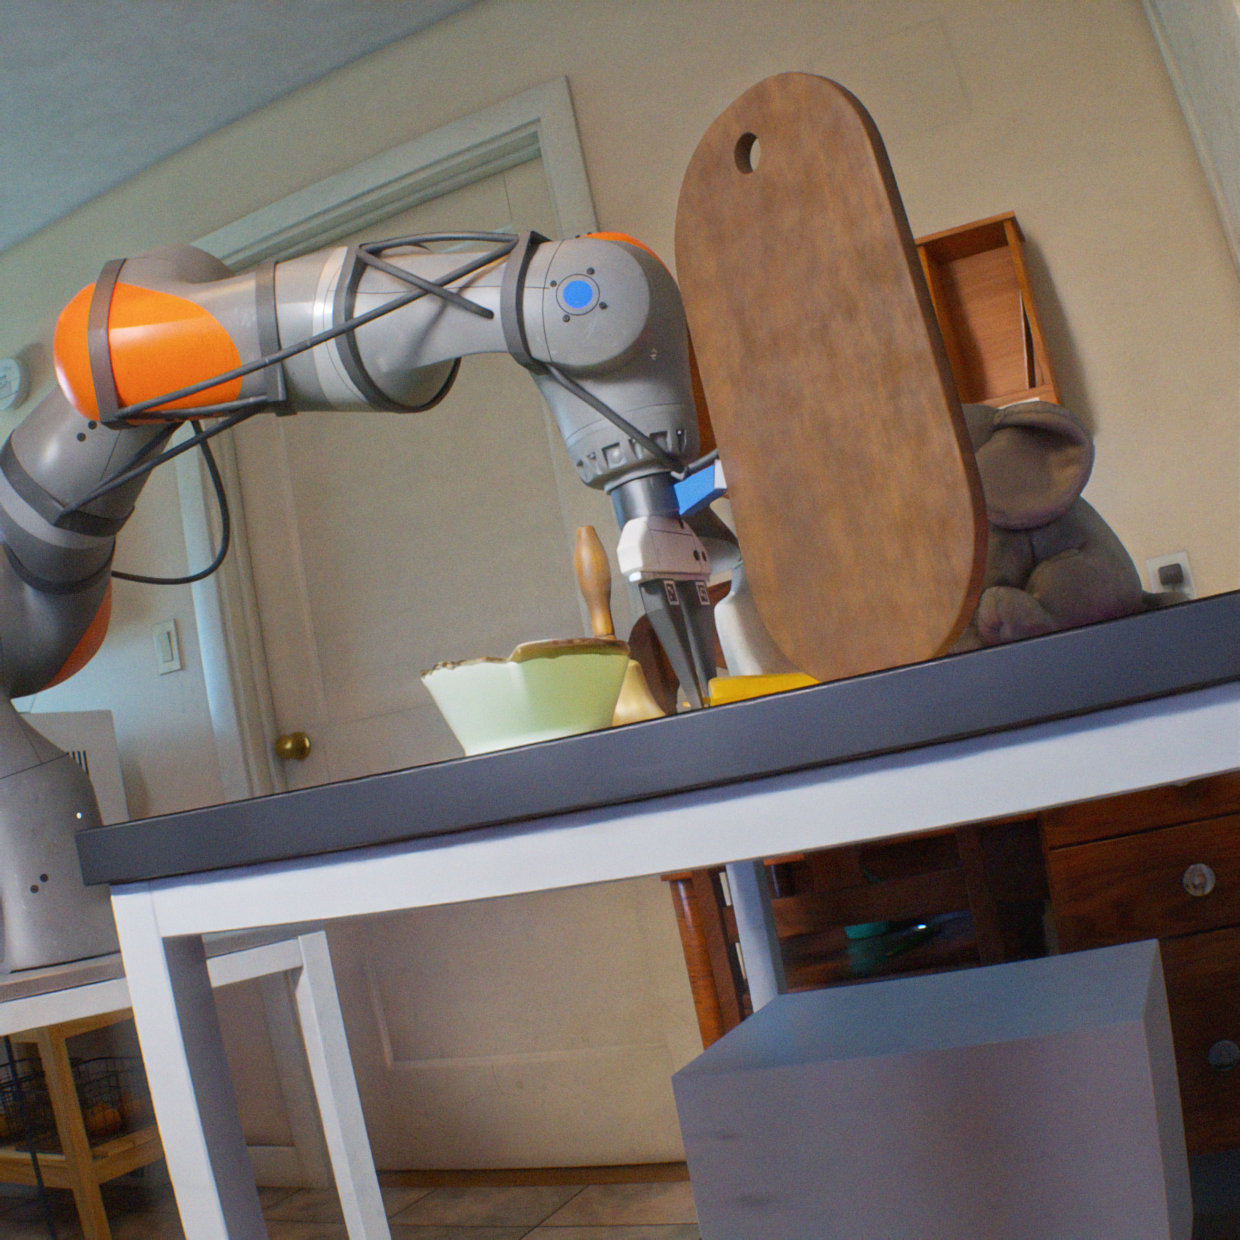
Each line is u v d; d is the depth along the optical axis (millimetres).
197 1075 673
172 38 2419
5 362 3058
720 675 2303
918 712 498
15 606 1243
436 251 2671
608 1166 2463
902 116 2186
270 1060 2699
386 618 2709
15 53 2310
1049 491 994
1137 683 463
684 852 549
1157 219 2003
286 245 2772
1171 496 1992
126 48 2409
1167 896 1533
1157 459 2002
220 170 2824
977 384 2119
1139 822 1551
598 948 2492
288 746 2719
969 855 1580
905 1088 985
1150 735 470
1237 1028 1486
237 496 2849
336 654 2759
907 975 1626
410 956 2667
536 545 2568
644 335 936
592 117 2436
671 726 542
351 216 2701
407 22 2570
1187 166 1980
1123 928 1554
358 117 2667
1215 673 451
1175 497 1989
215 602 2760
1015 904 1940
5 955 1150
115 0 2238
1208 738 460
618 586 2480
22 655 1255
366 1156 1268
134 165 2893
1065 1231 924
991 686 487
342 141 2681
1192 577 1972
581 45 2451
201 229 2839
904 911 1628
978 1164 957
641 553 931
